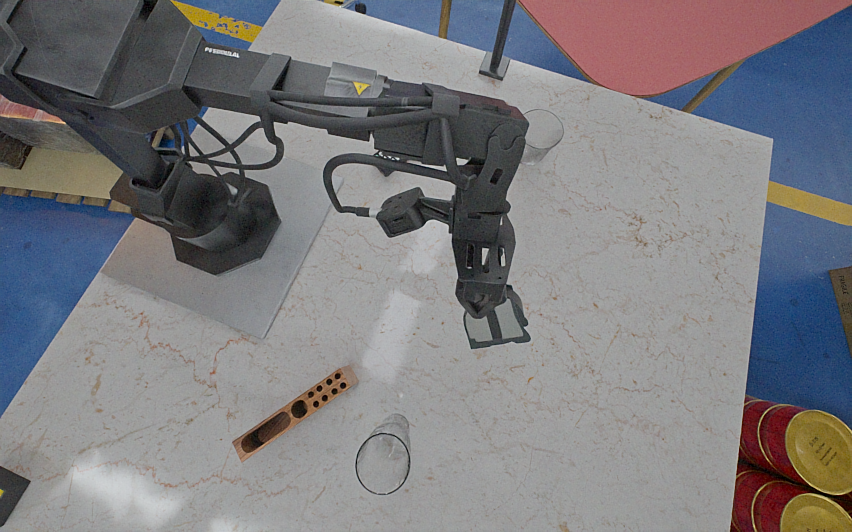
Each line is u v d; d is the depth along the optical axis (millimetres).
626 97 678
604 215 607
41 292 1329
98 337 541
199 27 1707
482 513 479
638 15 775
